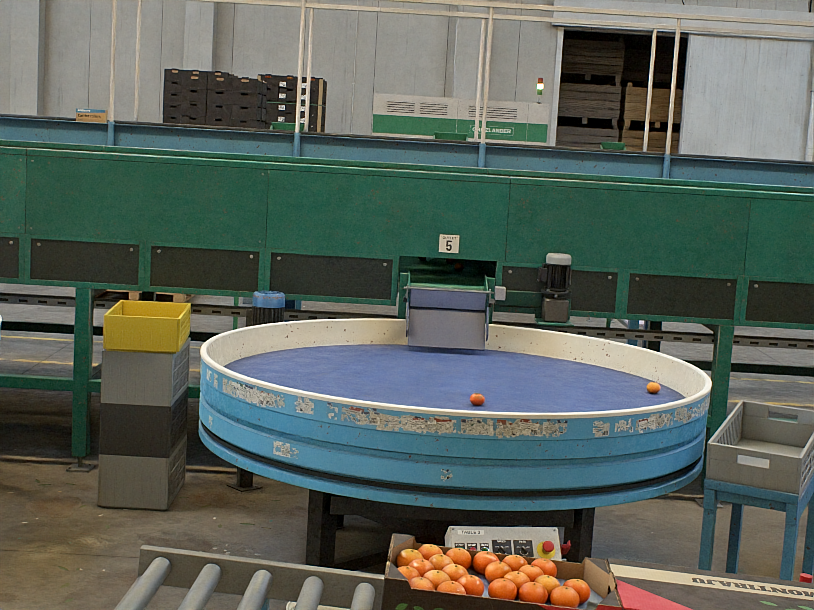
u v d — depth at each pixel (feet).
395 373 17.974
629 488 14.697
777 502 14.573
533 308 21.160
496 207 20.939
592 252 21.040
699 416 15.720
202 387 16.385
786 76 66.561
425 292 20.148
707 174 27.590
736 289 21.128
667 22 65.990
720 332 21.218
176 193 20.895
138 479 19.465
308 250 21.024
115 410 19.324
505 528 14.040
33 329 26.885
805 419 15.800
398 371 18.140
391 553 9.123
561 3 65.850
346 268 21.078
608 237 21.009
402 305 20.932
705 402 15.945
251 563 10.049
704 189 20.906
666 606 8.669
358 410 14.110
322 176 20.865
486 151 27.513
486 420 13.911
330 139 27.471
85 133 27.440
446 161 27.539
